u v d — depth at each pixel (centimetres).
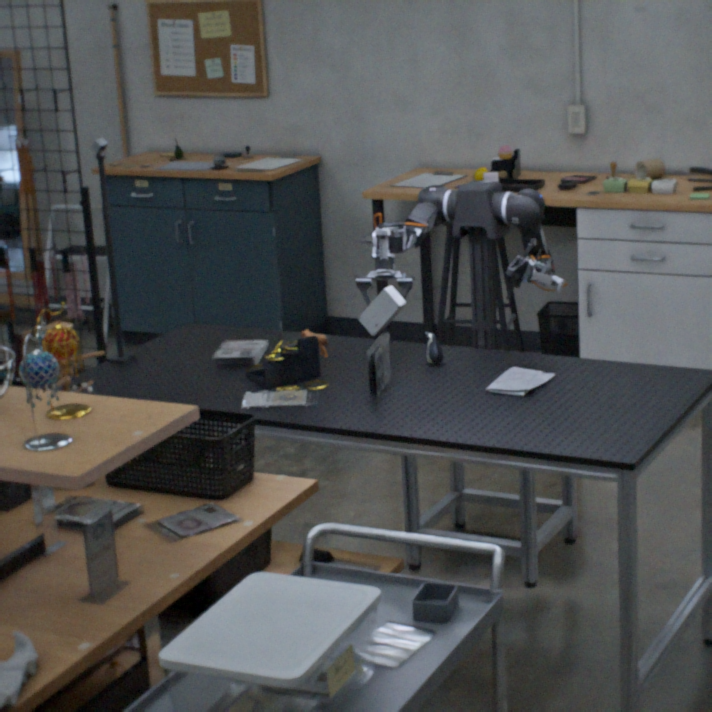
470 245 501.3
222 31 776.1
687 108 691.2
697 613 482.4
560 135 718.8
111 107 816.6
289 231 753.5
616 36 695.9
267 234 743.1
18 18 826.1
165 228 766.3
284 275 752.1
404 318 777.6
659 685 441.3
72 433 301.9
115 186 772.1
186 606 385.7
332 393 440.9
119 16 800.0
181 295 772.8
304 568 321.5
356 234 776.4
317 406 430.7
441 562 527.8
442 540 314.4
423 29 733.0
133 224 773.5
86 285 623.6
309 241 772.2
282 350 460.3
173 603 386.8
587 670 451.7
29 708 271.7
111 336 817.9
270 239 743.2
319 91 764.0
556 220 723.4
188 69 789.9
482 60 724.9
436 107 740.7
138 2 793.2
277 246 744.6
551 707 432.8
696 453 612.8
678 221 644.9
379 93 751.0
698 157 694.9
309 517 571.1
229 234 751.9
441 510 536.2
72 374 628.6
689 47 683.7
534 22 709.8
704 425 444.2
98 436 299.4
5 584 316.4
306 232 768.9
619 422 405.7
